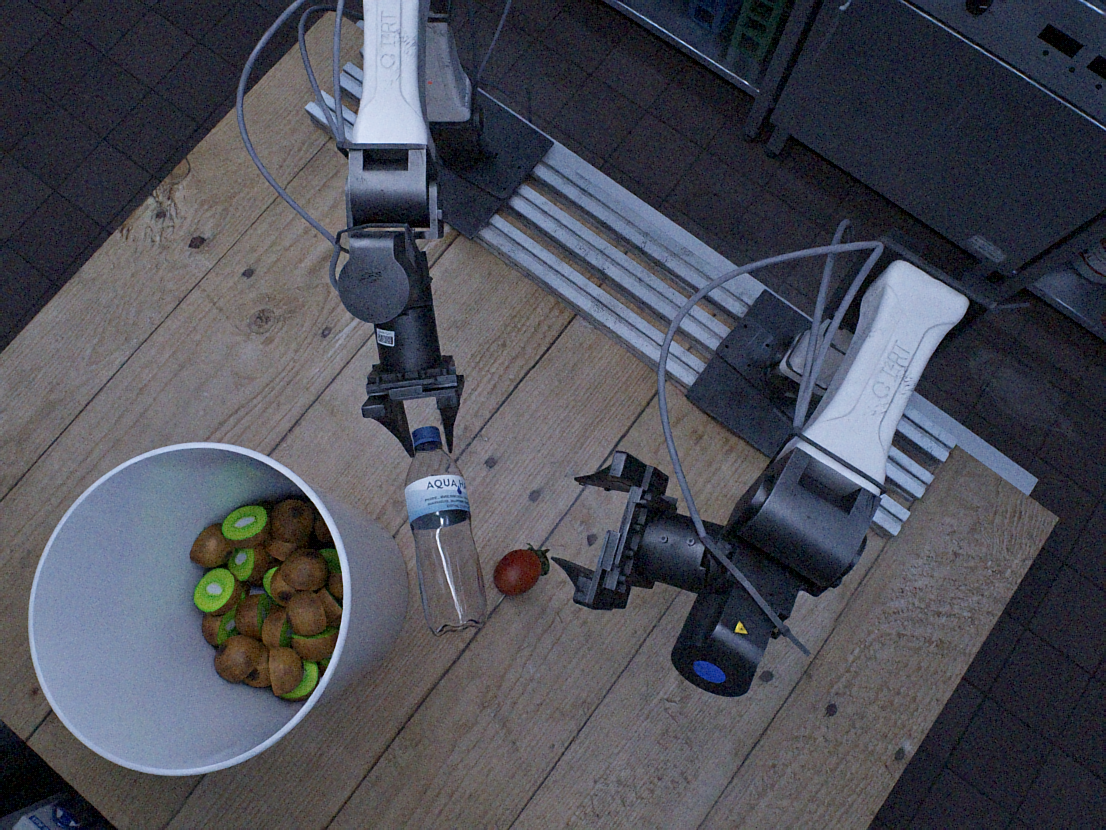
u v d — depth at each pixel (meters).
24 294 1.981
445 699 0.970
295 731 0.960
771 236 2.032
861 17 1.474
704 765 0.956
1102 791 1.746
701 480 1.032
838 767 0.957
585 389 1.057
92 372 1.057
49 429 1.039
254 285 1.085
